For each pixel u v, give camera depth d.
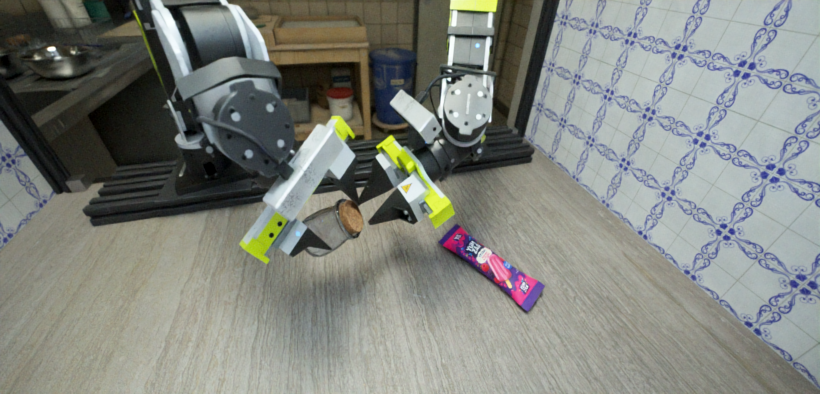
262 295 0.515
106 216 0.627
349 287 0.533
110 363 0.425
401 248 0.606
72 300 0.498
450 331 0.476
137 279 0.532
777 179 0.440
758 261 0.472
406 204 0.396
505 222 0.675
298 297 0.514
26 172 0.639
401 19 2.675
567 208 0.719
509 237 0.639
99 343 0.446
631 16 0.612
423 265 0.575
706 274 0.542
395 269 0.566
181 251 0.584
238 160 0.250
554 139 0.863
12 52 0.961
